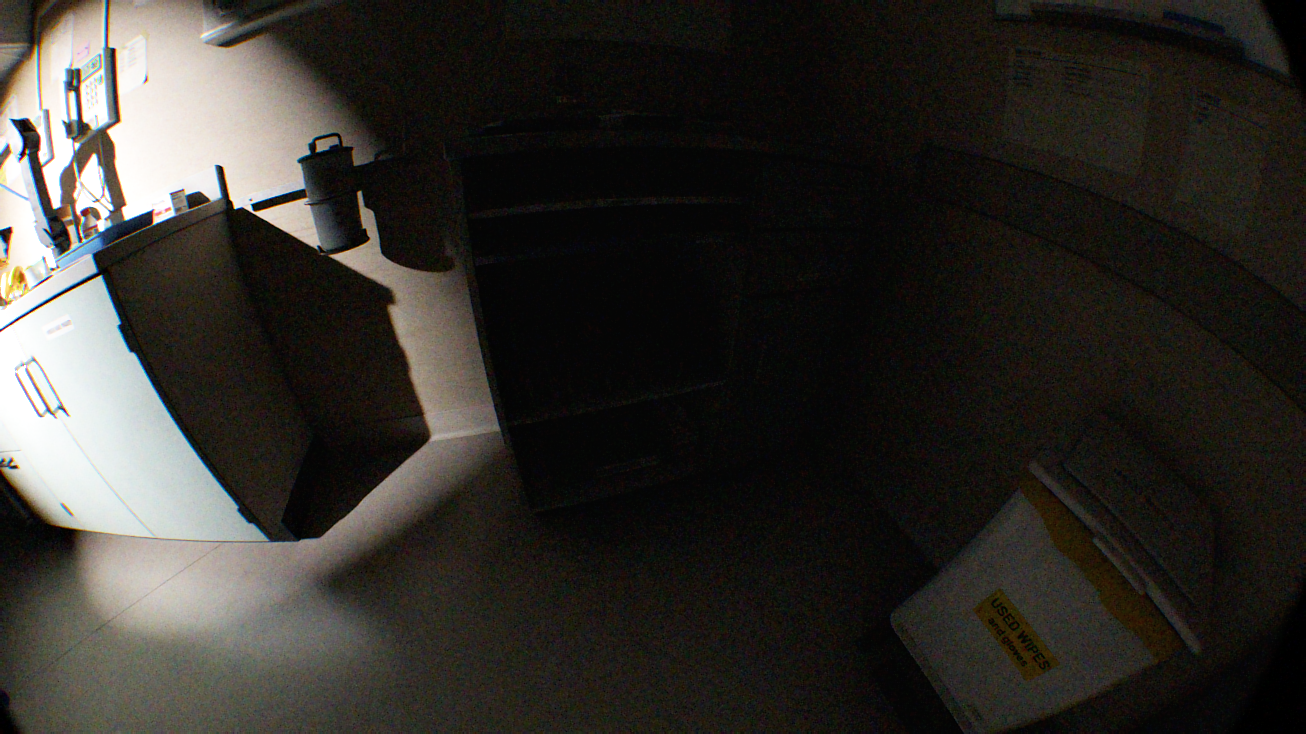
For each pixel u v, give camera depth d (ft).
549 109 2.615
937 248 2.295
